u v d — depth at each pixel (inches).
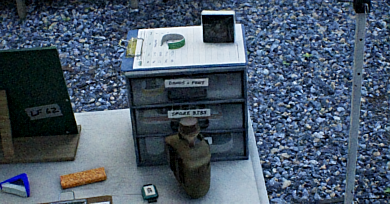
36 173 76.49
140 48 74.39
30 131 80.83
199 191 69.66
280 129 131.84
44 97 76.90
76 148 79.55
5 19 179.80
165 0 181.37
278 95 141.64
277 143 128.30
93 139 81.24
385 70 147.51
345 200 99.47
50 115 78.95
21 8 177.55
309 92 142.24
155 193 71.77
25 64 73.32
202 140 68.70
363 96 139.78
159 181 74.14
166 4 181.21
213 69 70.34
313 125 132.23
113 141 80.67
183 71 70.37
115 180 74.71
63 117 79.26
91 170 75.39
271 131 131.31
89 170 75.41
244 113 73.60
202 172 68.02
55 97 76.94
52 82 75.30
